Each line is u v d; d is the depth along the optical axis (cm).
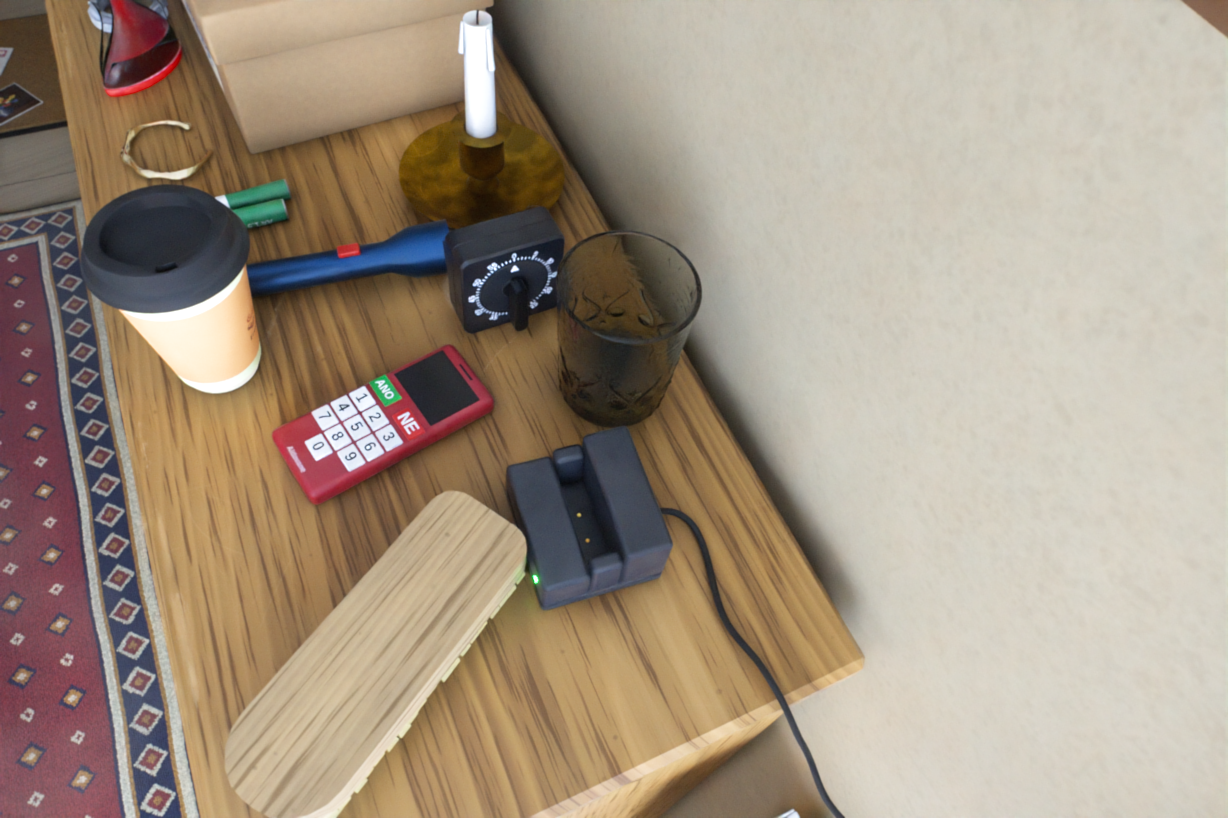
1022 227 30.2
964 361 35.0
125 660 130.6
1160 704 30.9
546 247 51.1
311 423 48.8
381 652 39.3
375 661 39.0
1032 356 31.6
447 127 63.6
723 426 53.3
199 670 42.1
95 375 156.8
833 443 46.5
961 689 42.3
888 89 34.2
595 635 45.3
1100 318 28.4
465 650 43.9
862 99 35.8
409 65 62.3
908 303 37.2
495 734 42.1
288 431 48.3
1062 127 27.5
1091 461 30.5
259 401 50.8
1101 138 26.3
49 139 189.3
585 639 45.1
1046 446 32.3
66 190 181.8
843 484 46.8
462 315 53.2
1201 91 23.1
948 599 41.1
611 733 42.7
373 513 47.7
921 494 40.5
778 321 47.8
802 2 37.4
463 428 51.3
